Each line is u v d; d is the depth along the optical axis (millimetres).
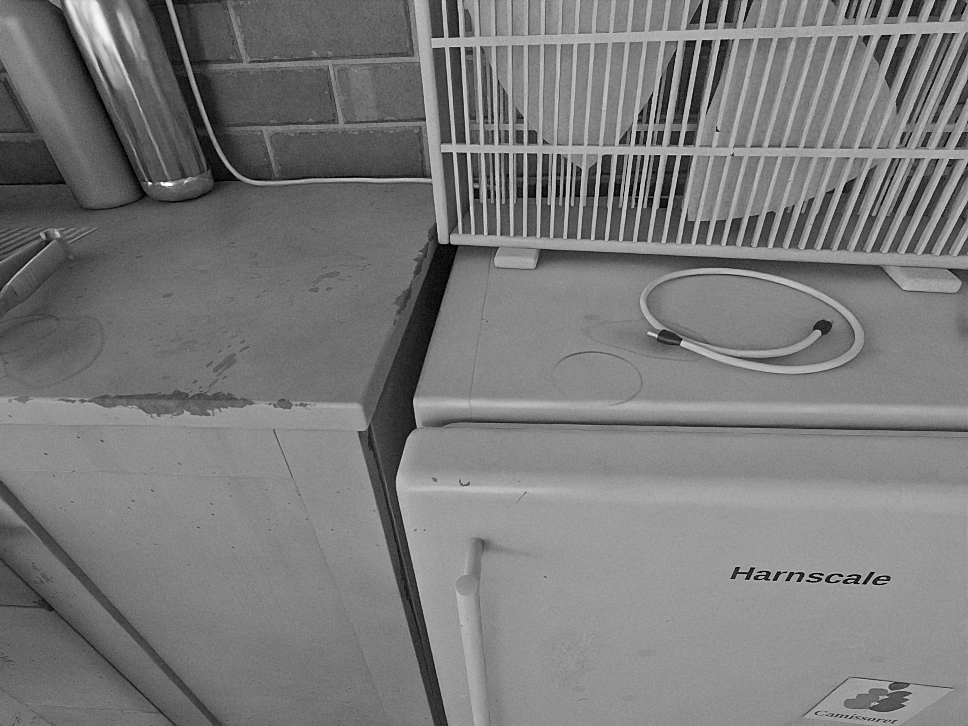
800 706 391
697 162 418
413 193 603
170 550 424
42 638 525
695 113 601
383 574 409
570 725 444
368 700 584
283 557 418
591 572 303
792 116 370
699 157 415
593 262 473
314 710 613
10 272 418
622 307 403
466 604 251
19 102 647
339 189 628
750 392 312
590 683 392
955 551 269
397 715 584
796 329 368
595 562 297
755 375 325
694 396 311
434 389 325
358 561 400
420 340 488
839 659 345
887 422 302
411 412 453
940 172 372
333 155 656
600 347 358
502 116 497
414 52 585
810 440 282
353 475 339
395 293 394
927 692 362
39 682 598
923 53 404
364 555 394
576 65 380
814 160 384
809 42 347
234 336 350
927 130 432
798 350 340
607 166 641
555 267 468
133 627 513
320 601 457
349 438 318
